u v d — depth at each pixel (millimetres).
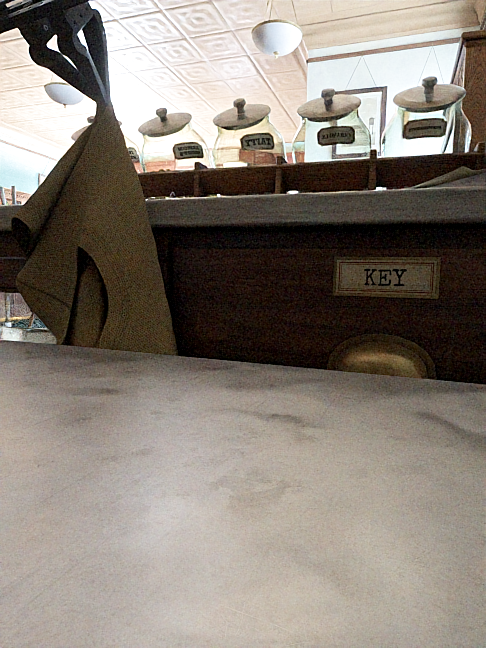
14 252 535
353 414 201
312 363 426
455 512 117
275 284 431
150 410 200
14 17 392
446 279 381
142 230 438
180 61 6206
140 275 430
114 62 6270
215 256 449
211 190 876
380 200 381
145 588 86
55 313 443
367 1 4783
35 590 85
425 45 5003
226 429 177
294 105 7659
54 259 448
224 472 138
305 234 439
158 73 6582
